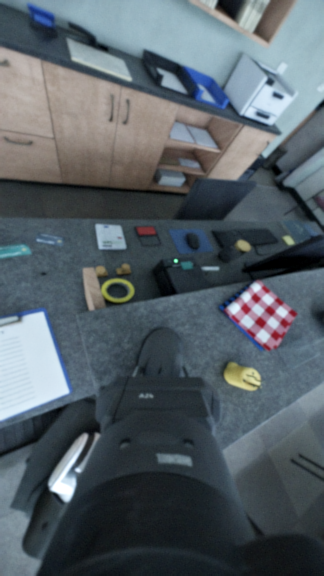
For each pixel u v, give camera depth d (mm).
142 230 791
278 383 354
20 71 878
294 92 1305
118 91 1038
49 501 670
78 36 1009
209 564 55
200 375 309
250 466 1231
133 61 1120
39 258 611
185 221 927
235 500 82
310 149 2810
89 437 794
